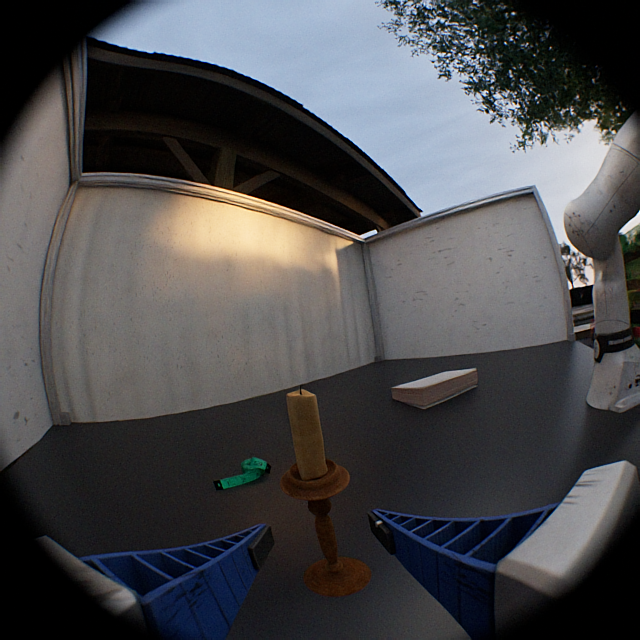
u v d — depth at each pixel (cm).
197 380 71.0
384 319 156.5
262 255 100.1
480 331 112.2
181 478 25.9
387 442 38.4
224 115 128.5
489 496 15.7
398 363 131.0
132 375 54.1
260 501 23.2
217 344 79.3
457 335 122.4
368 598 6.3
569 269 1541.3
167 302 67.2
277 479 29.2
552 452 16.0
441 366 99.5
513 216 93.2
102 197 45.6
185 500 20.2
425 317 135.9
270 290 101.1
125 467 23.1
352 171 226.2
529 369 56.8
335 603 6.1
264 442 43.6
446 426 39.2
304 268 119.2
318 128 146.8
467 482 20.4
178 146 99.3
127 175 49.8
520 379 51.3
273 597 6.5
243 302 90.5
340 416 57.0
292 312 109.3
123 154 124.0
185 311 72.1
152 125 78.3
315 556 13.1
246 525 17.7
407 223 136.9
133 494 16.5
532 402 34.5
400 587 7.0
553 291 80.6
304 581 9.2
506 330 101.5
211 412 66.0
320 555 13.3
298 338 109.2
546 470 13.6
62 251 33.7
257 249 98.6
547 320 83.5
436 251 129.3
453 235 121.3
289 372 101.5
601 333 18.2
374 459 32.9
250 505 22.0
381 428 45.4
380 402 64.1
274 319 100.7
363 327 149.0
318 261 127.0
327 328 124.3
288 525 18.4
